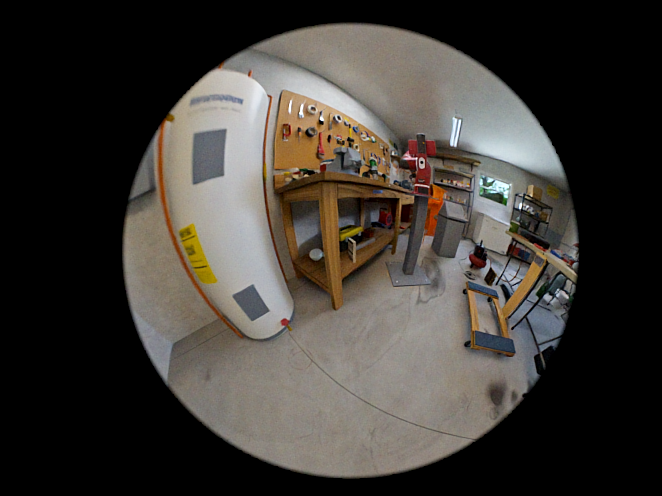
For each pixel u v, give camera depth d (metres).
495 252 1.573
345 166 0.452
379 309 0.852
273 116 0.434
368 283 1.133
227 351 0.330
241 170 0.266
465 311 0.650
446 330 0.567
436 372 0.326
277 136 0.566
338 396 0.293
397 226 1.438
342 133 1.020
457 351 0.389
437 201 2.018
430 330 0.610
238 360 0.319
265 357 0.422
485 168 1.302
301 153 0.812
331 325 0.731
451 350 0.415
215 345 0.310
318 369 0.435
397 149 2.307
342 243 1.164
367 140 1.381
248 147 0.247
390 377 0.380
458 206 1.228
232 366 0.259
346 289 1.065
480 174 1.531
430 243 2.001
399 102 0.800
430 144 0.609
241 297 0.364
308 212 1.145
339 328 0.711
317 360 0.488
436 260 1.452
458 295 0.834
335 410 0.215
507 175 0.850
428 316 0.722
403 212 2.575
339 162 0.457
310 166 0.943
